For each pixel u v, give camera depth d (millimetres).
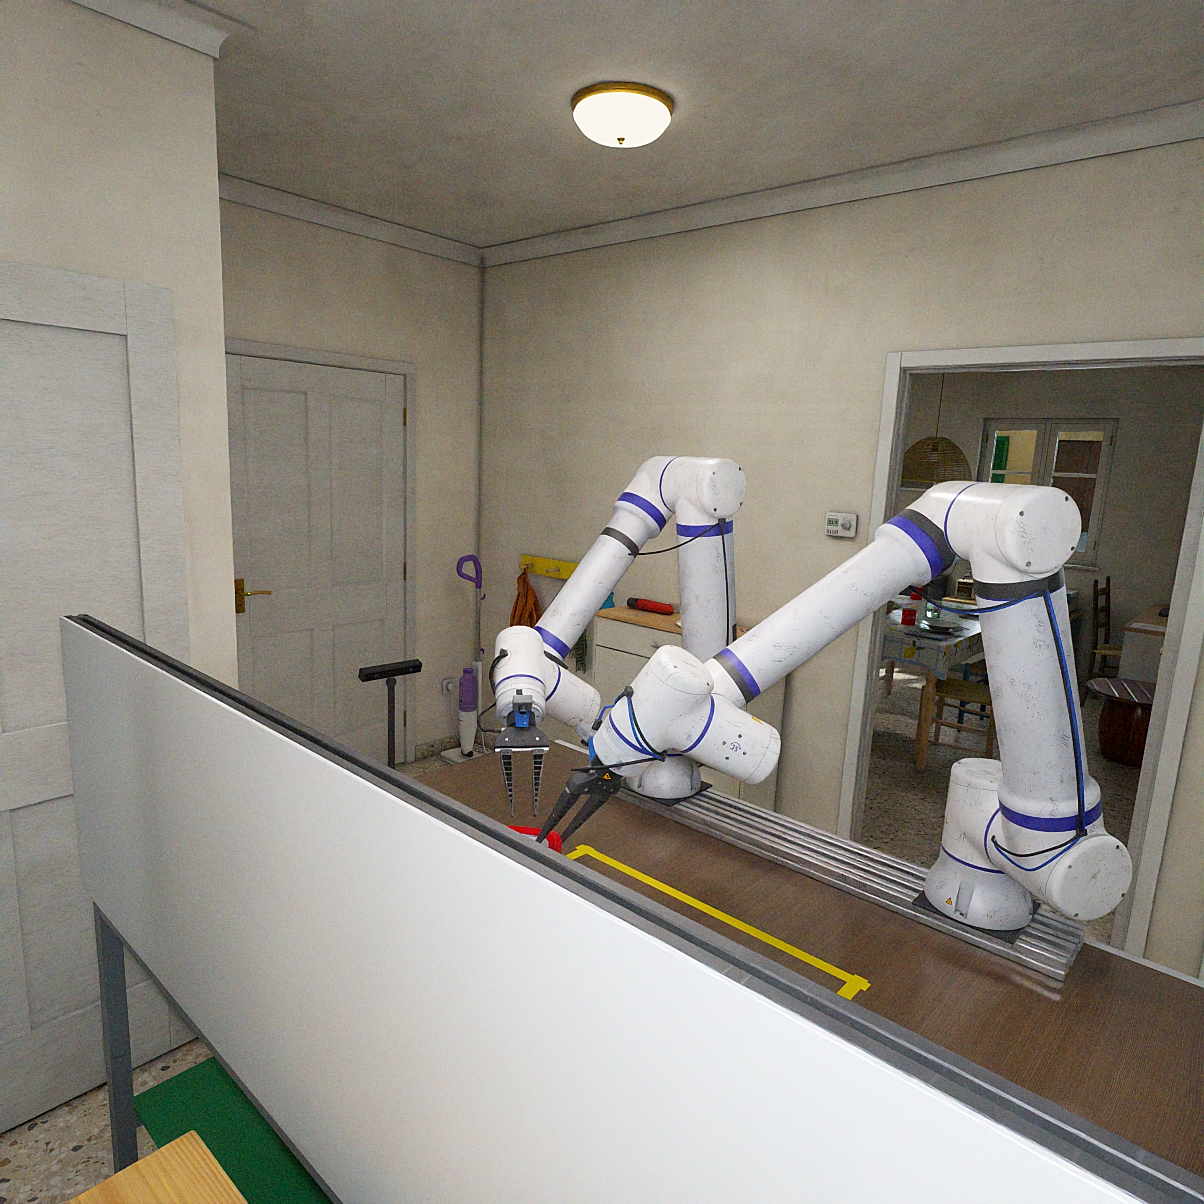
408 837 793
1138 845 2540
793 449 3147
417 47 2075
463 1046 767
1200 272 2262
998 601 1266
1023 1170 425
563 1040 667
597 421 3799
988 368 2677
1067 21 1823
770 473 3225
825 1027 506
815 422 3074
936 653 4337
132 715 1312
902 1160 471
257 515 3516
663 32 1948
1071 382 6370
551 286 3900
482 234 3840
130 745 1335
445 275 4043
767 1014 525
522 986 696
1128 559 6246
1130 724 4717
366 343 3773
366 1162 927
